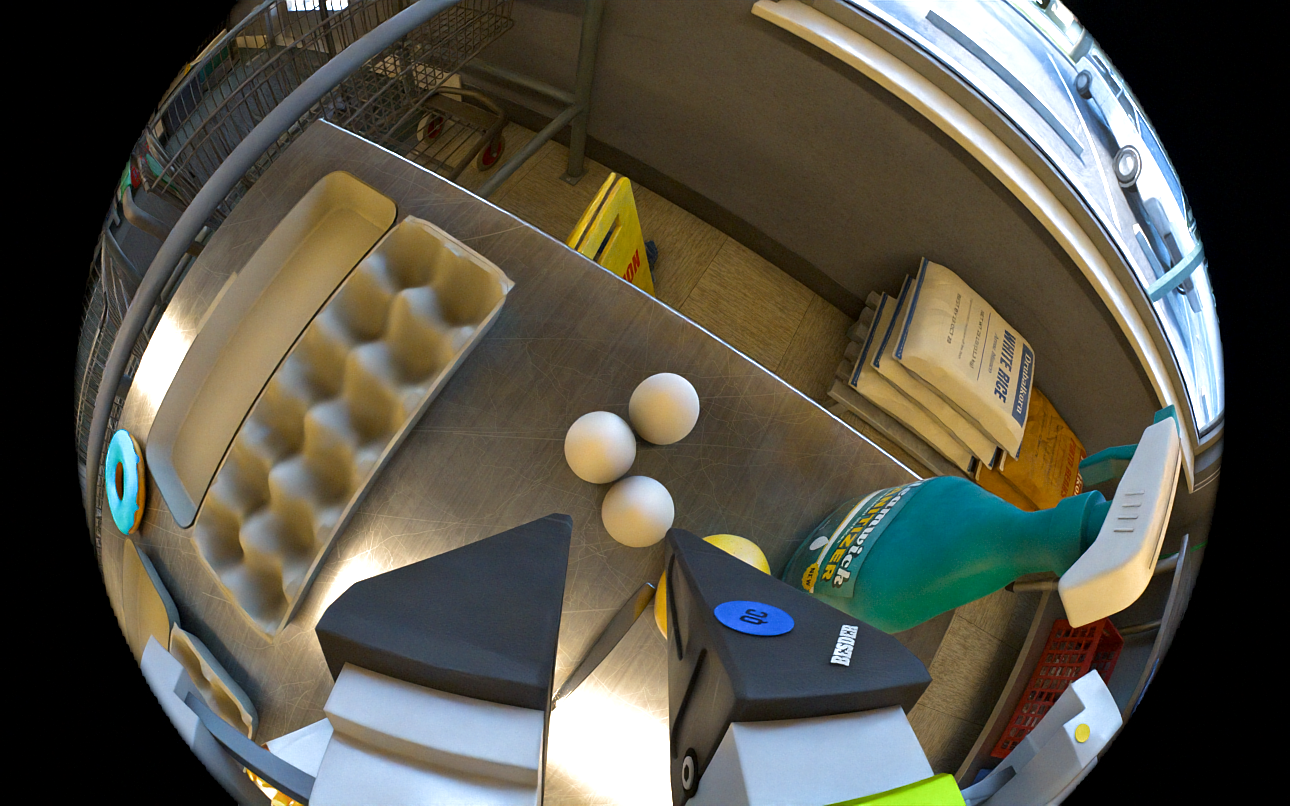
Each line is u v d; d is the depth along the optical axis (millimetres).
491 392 332
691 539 100
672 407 293
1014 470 1007
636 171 1414
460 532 305
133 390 263
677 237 1429
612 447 281
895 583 213
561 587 69
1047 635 1046
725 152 1182
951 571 189
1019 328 1051
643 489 282
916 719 1157
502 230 365
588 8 828
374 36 431
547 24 1023
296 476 264
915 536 222
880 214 1073
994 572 172
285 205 341
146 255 1082
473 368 334
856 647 57
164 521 248
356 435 293
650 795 273
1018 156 740
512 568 70
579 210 1402
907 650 55
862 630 62
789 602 72
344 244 337
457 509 308
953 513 214
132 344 301
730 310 1393
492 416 328
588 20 862
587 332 354
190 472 265
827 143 987
